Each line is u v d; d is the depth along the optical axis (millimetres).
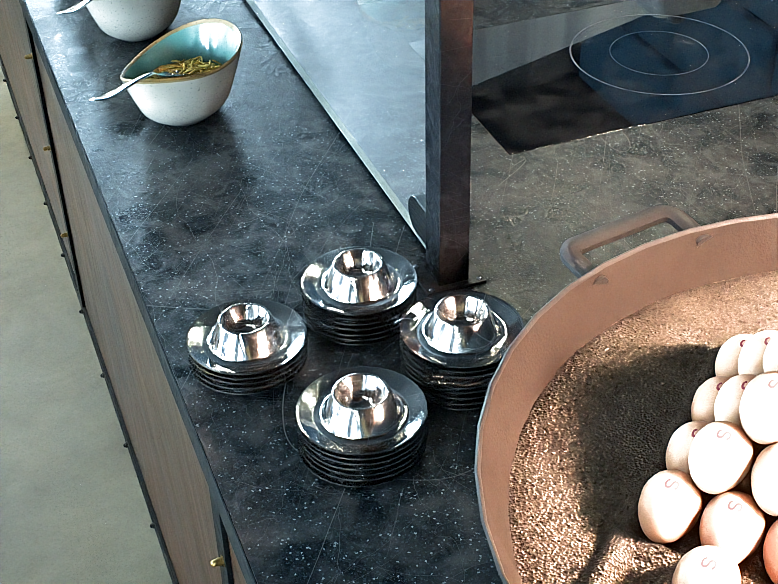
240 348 1169
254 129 1552
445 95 1170
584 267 1158
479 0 1824
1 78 3614
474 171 1467
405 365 1165
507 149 1502
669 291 1192
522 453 1034
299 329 1204
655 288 1186
